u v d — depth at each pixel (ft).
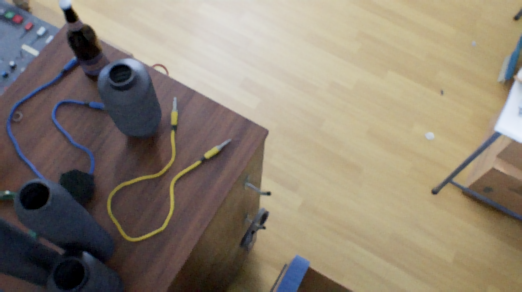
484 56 8.208
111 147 3.565
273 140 7.555
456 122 7.742
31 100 3.690
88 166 3.507
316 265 6.870
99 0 8.444
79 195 3.279
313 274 3.679
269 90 7.875
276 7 8.477
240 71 7.992
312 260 6.894
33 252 2.744
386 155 7.507
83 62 3.494
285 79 7.956
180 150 3.569
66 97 3.706
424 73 8.059
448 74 8.063
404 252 6.966
